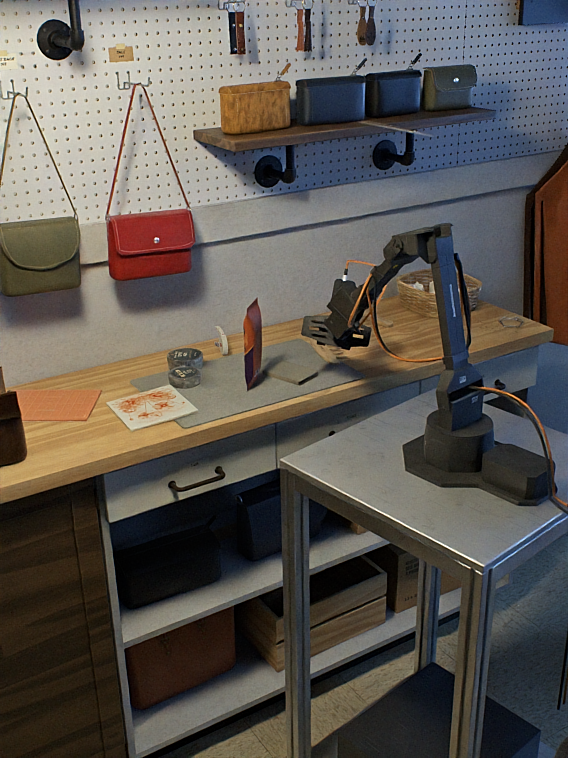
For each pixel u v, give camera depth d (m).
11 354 2.081
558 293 2.933
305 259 2.427
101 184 2.056
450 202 2.631
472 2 2.430
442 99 2.313
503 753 1.976
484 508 1.596
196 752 2.313
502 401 2.581
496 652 2.632
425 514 1.581
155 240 2.040
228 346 2.308
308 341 2.331
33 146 1.947
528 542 1.525
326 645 2.485
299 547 1.826
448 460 1.682
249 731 2.374
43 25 1.869
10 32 1.845
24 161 1.948
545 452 1.586
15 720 1.934
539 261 2.886
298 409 2.015
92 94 1.976
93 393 2.048
